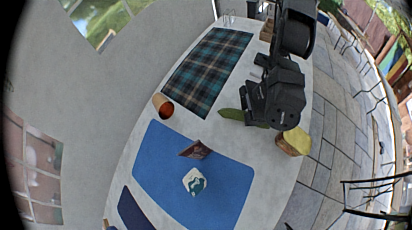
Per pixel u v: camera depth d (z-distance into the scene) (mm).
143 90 643
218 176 315
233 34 572
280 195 254
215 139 364
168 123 425
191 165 343
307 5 81
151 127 434
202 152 258
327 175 689
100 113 381
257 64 427
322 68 1166
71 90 178
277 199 252
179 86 487
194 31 806
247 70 447
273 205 248
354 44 1198
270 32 499
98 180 404
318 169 756
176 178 334
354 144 634
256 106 241
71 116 200
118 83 449
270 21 545
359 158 524
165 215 288
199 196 300
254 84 272
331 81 1051
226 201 281
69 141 191
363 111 675
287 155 294
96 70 294
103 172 452
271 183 276
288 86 120
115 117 488
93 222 270
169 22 578
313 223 540
